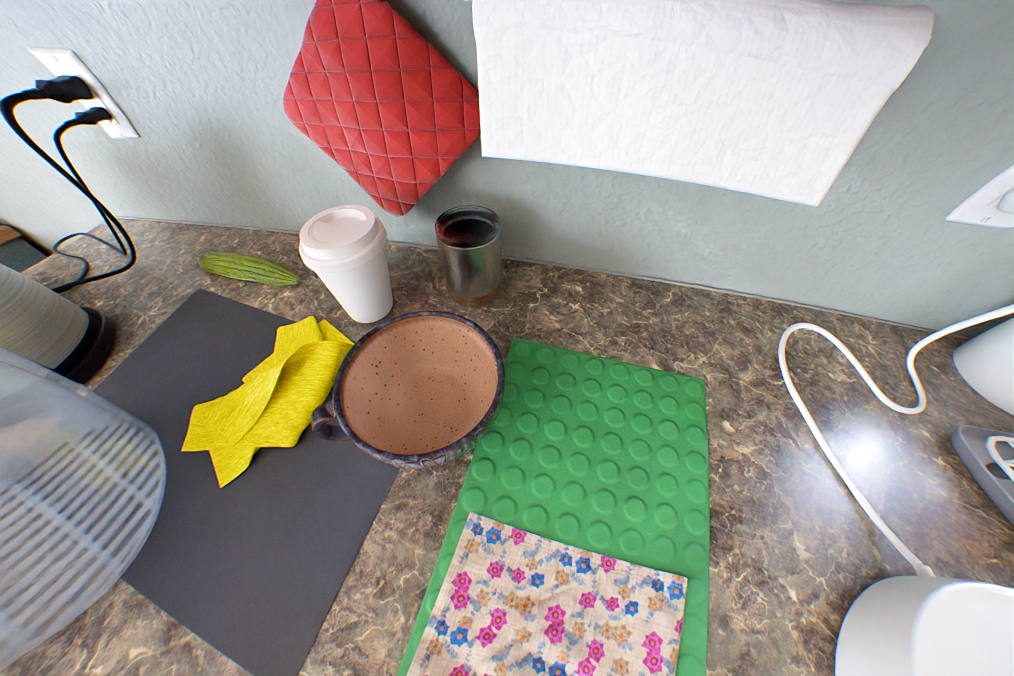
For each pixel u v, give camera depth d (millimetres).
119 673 205
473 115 346
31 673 208
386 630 233
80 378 351
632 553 267
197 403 348
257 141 427
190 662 210
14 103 344
